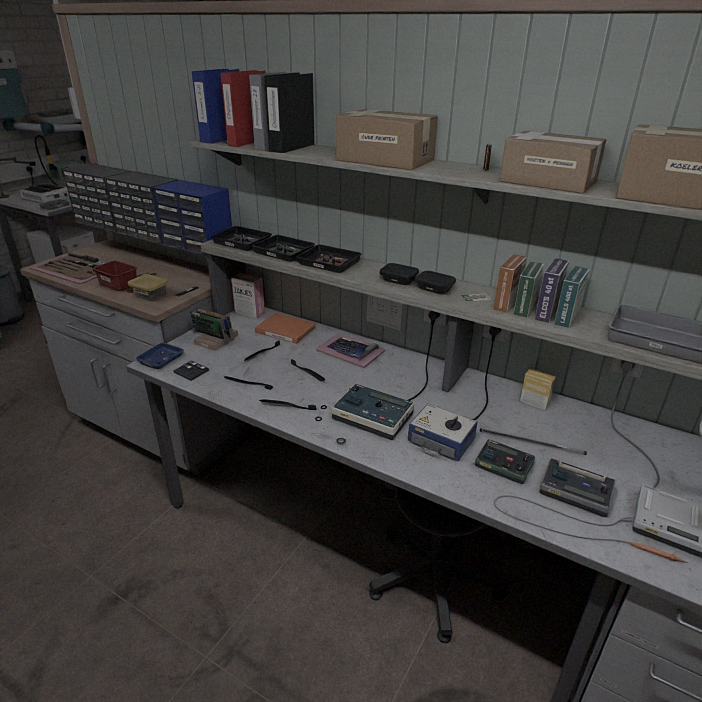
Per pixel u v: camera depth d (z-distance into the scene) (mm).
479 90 1564
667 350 1421
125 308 2141
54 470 2586
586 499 1384
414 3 1538
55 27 3853
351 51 1707
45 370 3332
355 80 1742
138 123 2321
